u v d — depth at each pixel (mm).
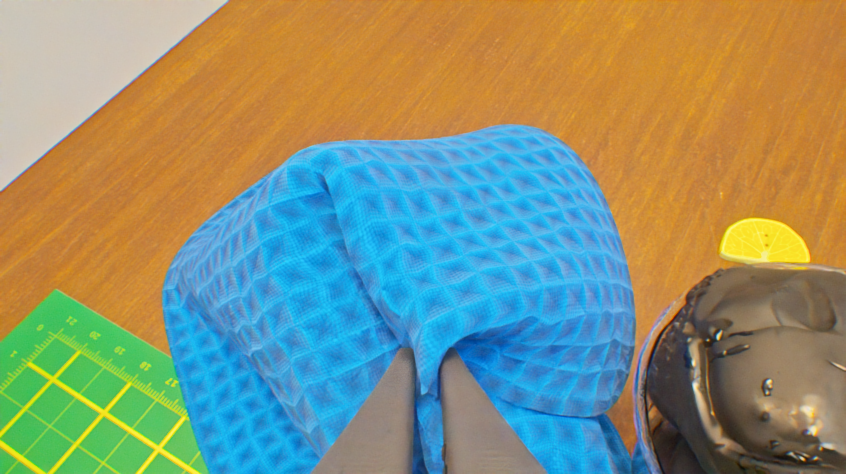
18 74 289
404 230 167
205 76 343
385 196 168
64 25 299
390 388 137
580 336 177
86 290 271
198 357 246
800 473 138
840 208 278
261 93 334
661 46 341
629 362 201
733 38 342
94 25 312
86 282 274
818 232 272
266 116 325
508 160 203
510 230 180
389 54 347
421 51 347
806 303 155
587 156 301
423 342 149
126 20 326
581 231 190
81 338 256
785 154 296
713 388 153
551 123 313
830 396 140
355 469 106
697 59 334
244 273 181
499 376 178
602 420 227
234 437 228
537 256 173
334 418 168
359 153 173
